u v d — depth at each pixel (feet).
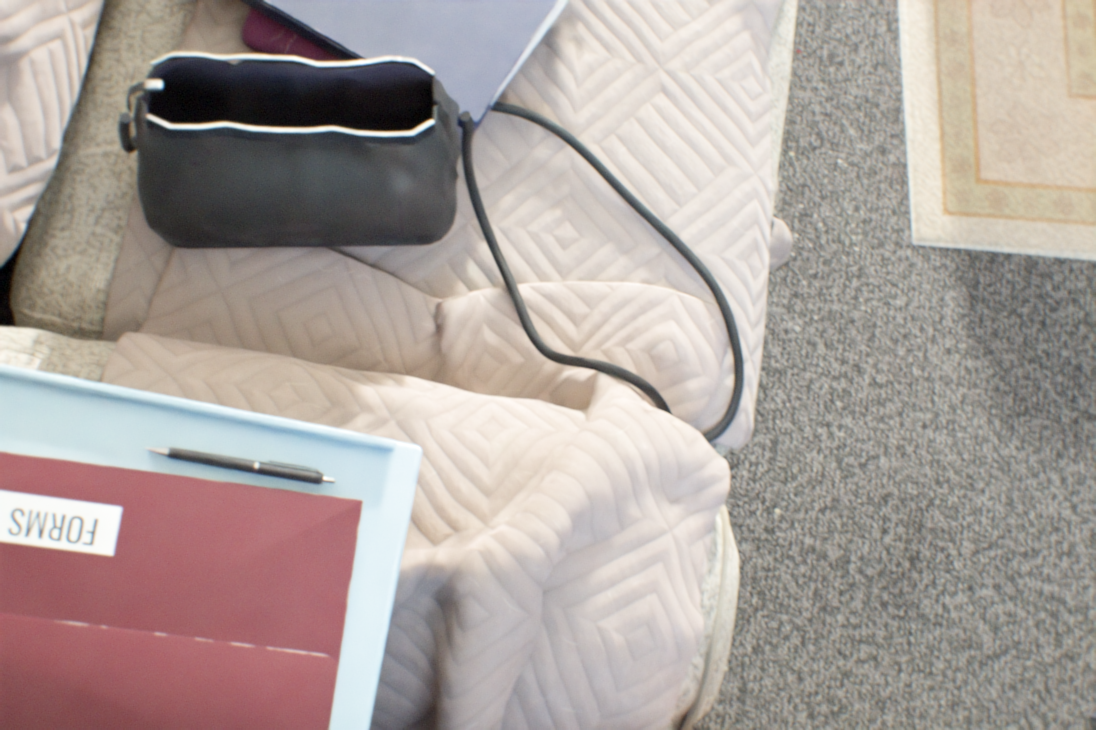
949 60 7.022
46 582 3.792
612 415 4.375
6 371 3.914
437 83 4.519
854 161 6.852
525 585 4.044
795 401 6.520
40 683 3.724
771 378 6.534
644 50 5.137
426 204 4.565
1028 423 6.627
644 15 5.167
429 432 4.310
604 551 4.246
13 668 3.726
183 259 4.734
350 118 4.825
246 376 4.335
